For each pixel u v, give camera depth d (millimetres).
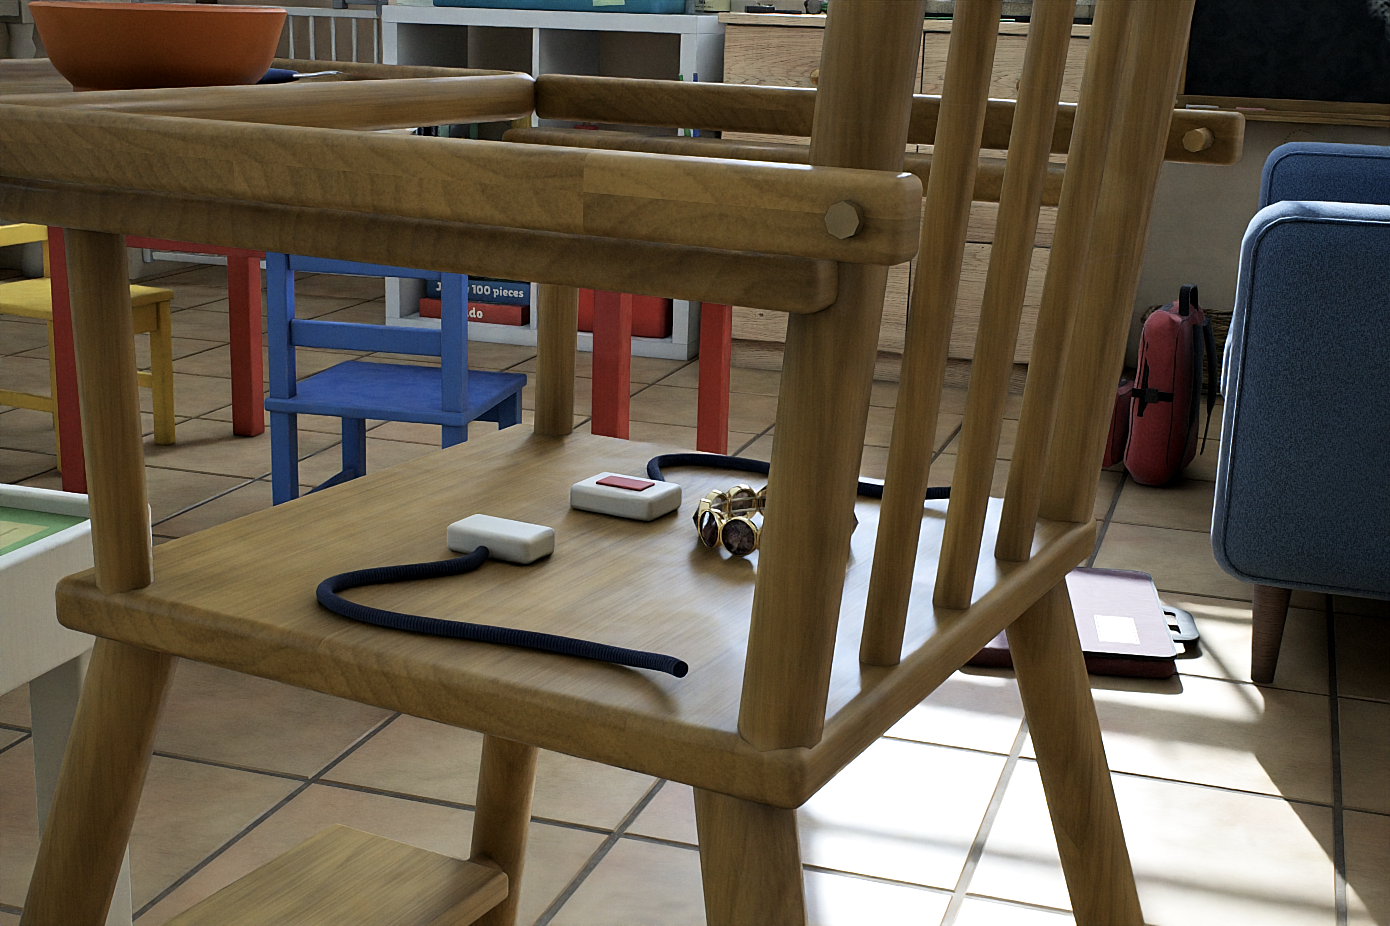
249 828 1816
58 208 656
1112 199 811
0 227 3189
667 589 735
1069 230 747
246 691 2161
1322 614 2563
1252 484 2189
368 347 2381
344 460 2683
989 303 688
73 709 1214
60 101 704
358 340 2382
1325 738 2125
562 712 619
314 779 1933
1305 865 1805
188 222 628
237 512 2888
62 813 735
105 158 605
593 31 4447
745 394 3865
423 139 548
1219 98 4076
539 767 1976
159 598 706
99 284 677
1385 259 2081
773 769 583
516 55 4593
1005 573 769
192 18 859
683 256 540
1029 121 666
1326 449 2149
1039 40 658
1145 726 2142
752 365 4134
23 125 620
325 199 565
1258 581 2233
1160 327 3137
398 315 4403
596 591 730
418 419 2377
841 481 557
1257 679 2293
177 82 876
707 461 928
